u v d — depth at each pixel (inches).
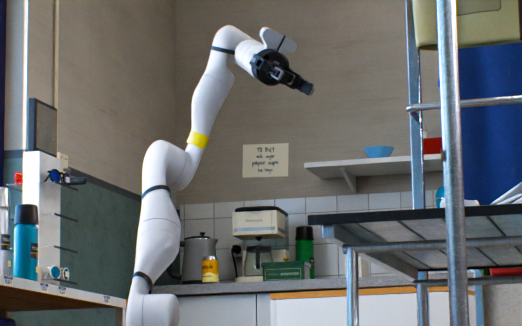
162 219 117.29
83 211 206.21
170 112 246.88
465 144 135.68
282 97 244.55
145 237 116.33
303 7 246.36
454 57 72.06
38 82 193.89
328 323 176.43
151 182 120.38
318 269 237.15
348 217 85.28
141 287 113.45
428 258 107.08
